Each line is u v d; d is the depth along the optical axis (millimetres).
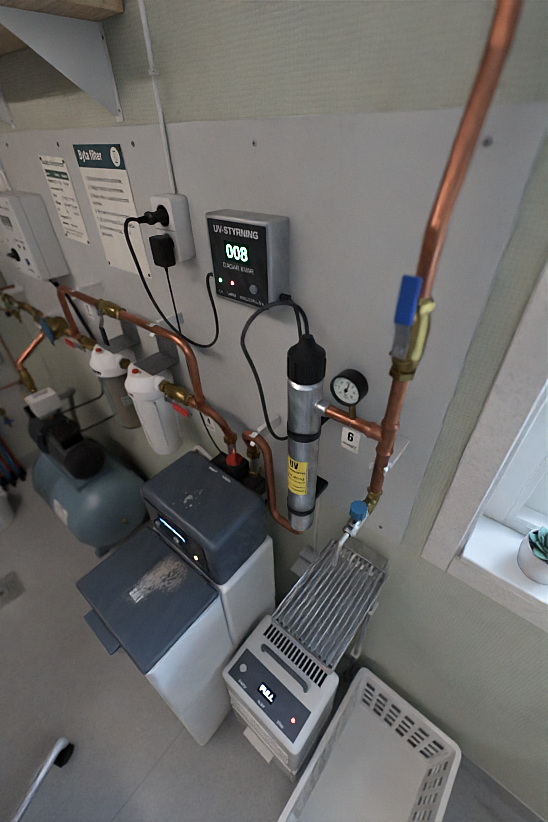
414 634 982
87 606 1620
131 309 1076
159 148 683
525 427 512
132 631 786
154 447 1143
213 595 843
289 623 775
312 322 652
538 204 389
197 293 829
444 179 354
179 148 652
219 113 583
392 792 1141
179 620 801
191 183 675
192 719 1031
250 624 1103
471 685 926
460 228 433
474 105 329
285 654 1021
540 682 756
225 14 501
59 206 1043
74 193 955
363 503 599
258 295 632
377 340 583
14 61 870
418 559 814
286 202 566
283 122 507
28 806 1140
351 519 612
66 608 1615
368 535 893
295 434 657
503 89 364
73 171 911
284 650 1027
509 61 352
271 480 857
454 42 370
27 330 2005
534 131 353
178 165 674
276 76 498
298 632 760
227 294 683
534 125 351
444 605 835
